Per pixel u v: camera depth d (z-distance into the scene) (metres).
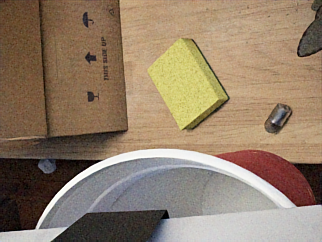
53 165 1.869
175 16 0.570
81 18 0.571
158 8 0.584
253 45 0.511
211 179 0.221
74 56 0.562
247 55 0.517
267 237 0.052
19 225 0.132
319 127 0.474
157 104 0.595
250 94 0.518
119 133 0.637
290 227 0.054
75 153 0.690
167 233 0.057
